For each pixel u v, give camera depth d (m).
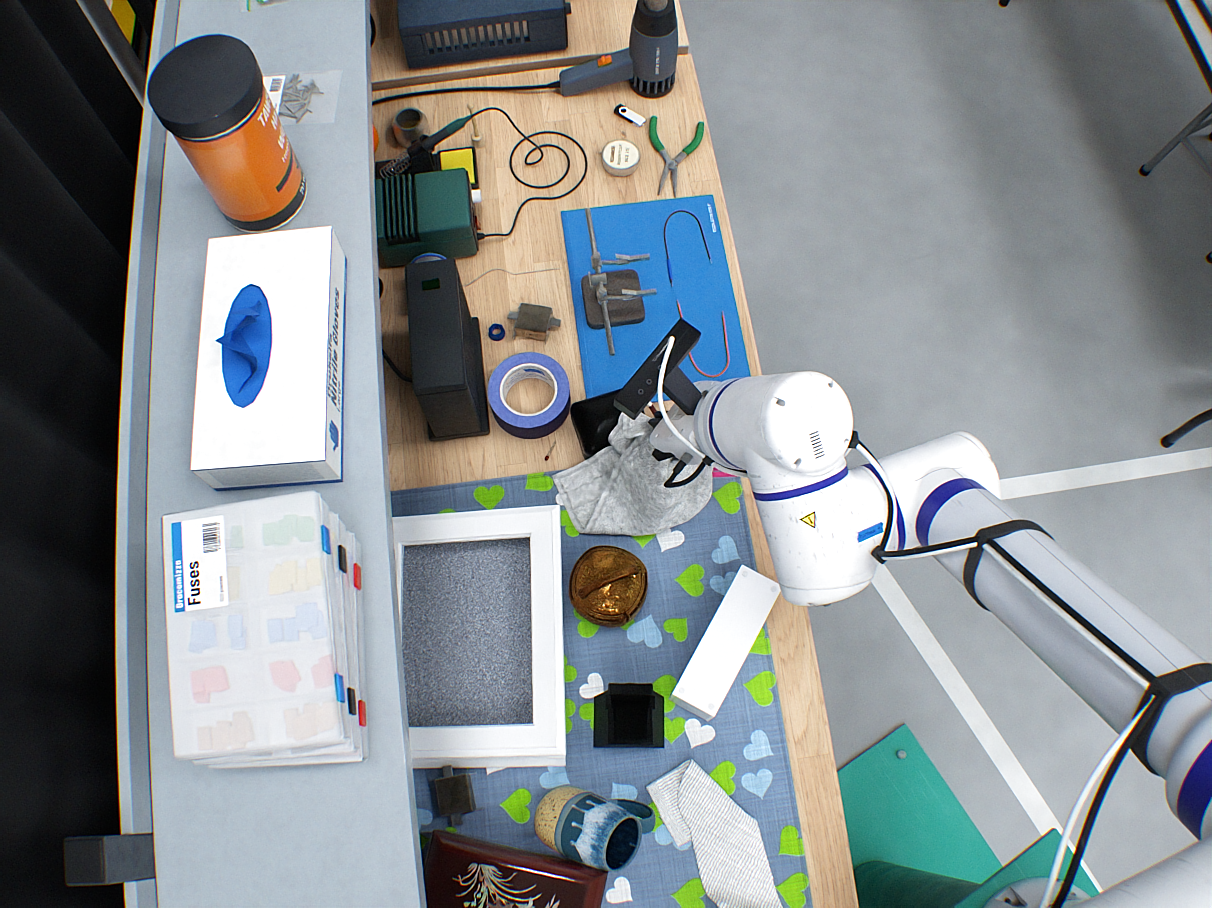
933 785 2.082
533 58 1.707
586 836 1.169
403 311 1.540
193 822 0.816
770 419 0.934
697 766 1.288
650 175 1.618
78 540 1.144
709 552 1.403
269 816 0.819
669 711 1.329
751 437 0.966
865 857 2.034
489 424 1.474
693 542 1.408
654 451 1.208
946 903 1.417
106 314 1.284
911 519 0.972
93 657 1.096
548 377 1.466
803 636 1.362
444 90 1.678
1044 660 0.778
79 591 1.073
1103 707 0.697
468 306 1.541
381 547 0.900
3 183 1.005
